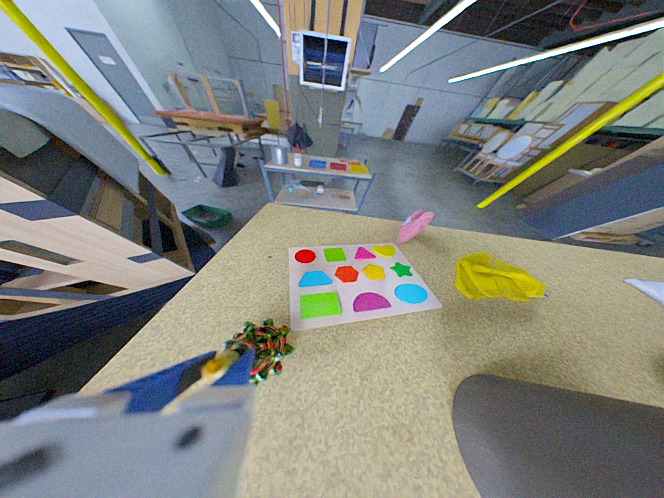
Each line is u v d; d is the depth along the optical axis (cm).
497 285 33.0
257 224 41.7
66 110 47.7
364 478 14.4
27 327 52.2
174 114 212.2
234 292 26.6
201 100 597.5
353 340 23.0
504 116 634.1
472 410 16.4
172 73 206.5
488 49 672.3
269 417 16.6
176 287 86.0
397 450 15.8
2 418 55.7
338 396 18.3
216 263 30.7
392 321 25.8
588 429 10.2
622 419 9.9
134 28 380.3
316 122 186.6
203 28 565.4
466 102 828.1
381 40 660.7
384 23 624.1
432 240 44.9
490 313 28.9
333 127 190.6
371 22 623.0
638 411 10.2
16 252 33.0
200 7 543.2
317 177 254.2
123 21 359.9
